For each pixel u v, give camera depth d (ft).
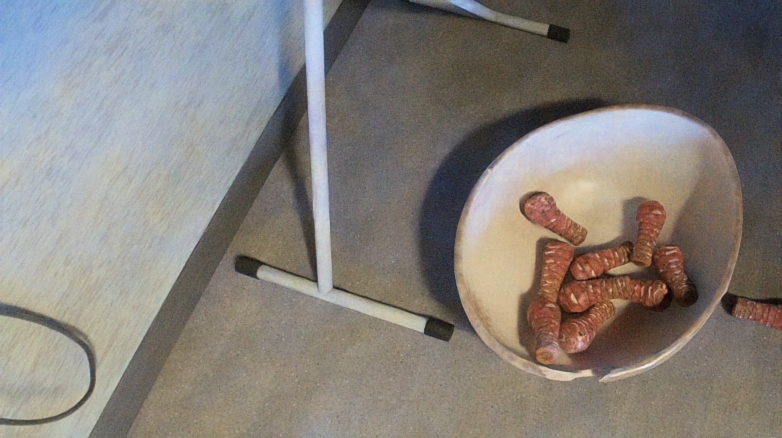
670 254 3.093
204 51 2.774
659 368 3.145
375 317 3.206
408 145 3.637
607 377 2.607
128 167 2.529
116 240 2.568
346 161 3.581
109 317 2.638
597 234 3.359
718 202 3.144
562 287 3.070
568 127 3.165
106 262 2.545
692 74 3.914
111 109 2.367
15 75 1.951
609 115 3.175
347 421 2.986
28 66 1.986
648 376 3.127
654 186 3.399
